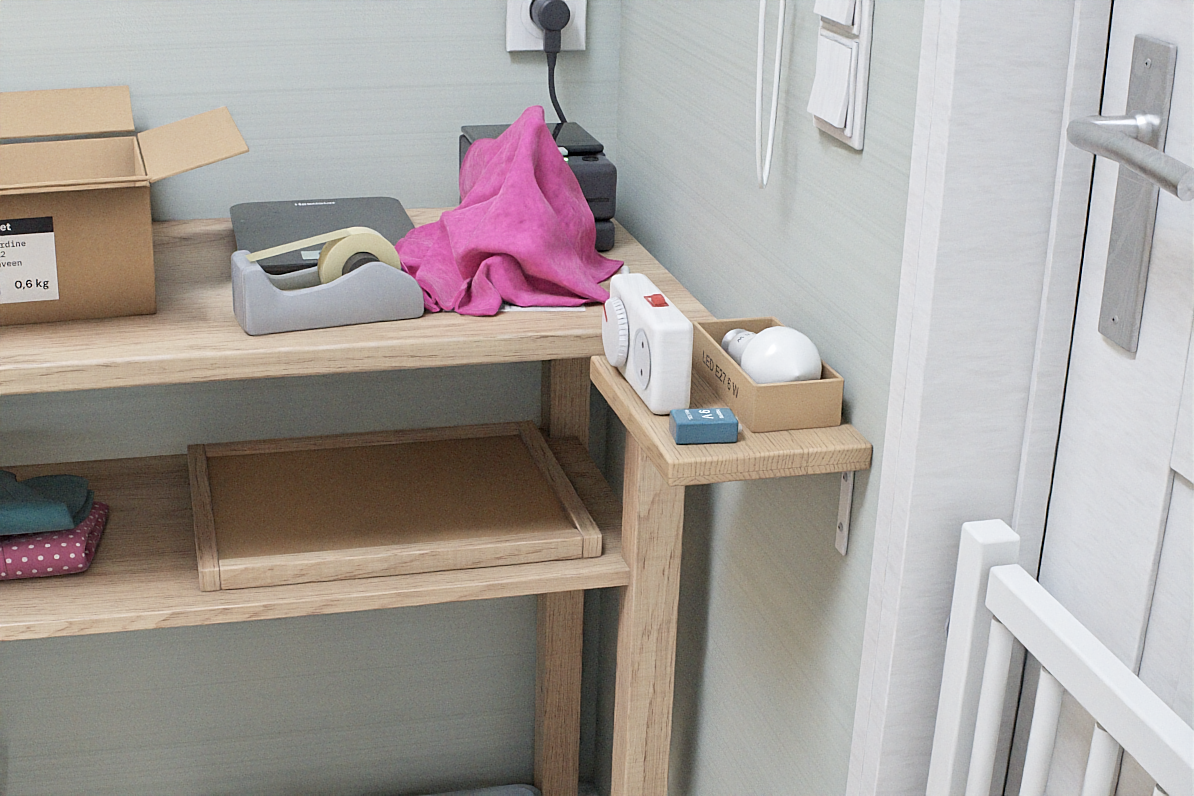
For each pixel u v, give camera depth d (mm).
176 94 1601
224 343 1303
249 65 1610
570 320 1379
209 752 1869
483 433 1722
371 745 1920
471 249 1392
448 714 1932
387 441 1697
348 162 1671
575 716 1896
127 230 1331
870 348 1148
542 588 1469
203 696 1841
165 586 1425
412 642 1885
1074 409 1077
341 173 1673
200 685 1835
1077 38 995
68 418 1688
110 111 1513
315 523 1520
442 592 1445
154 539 1508
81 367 1259
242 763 1885
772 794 1397
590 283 1420
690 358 1176
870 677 1170
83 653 1785
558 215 1444
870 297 1142
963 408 1076
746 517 1420
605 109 1721
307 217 1587
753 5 1320
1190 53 922
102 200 1316
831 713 1258
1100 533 1054
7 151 1456
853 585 1203
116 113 1511
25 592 1403
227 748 1873
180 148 1398
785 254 1292
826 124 1172
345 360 1313
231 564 1421
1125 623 1030
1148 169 870
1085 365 1060
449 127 1685
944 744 1126
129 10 1560
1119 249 1001
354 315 1347
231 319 1357
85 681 1797
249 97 1621
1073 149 1021
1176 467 966
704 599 1547
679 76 1517
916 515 1096
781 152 1285
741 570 1441
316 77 1631
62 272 1326
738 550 1445
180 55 1589
